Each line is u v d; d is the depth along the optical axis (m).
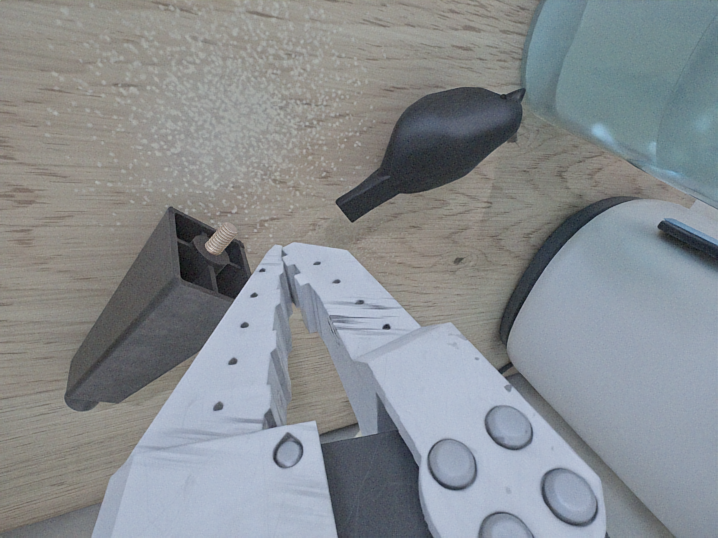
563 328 0.320
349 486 0.055
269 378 0.075
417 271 0.290
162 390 0.242
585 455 0.437
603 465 0.431
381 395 0.061
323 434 0.379
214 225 0.195
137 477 0.054
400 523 0.052
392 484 0.055
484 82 0.220
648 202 0.333
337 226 0.231
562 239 0.333
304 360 0.289
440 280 0.310
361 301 0.089
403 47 0.187
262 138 0.180
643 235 0.296
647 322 0.270
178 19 0.142
